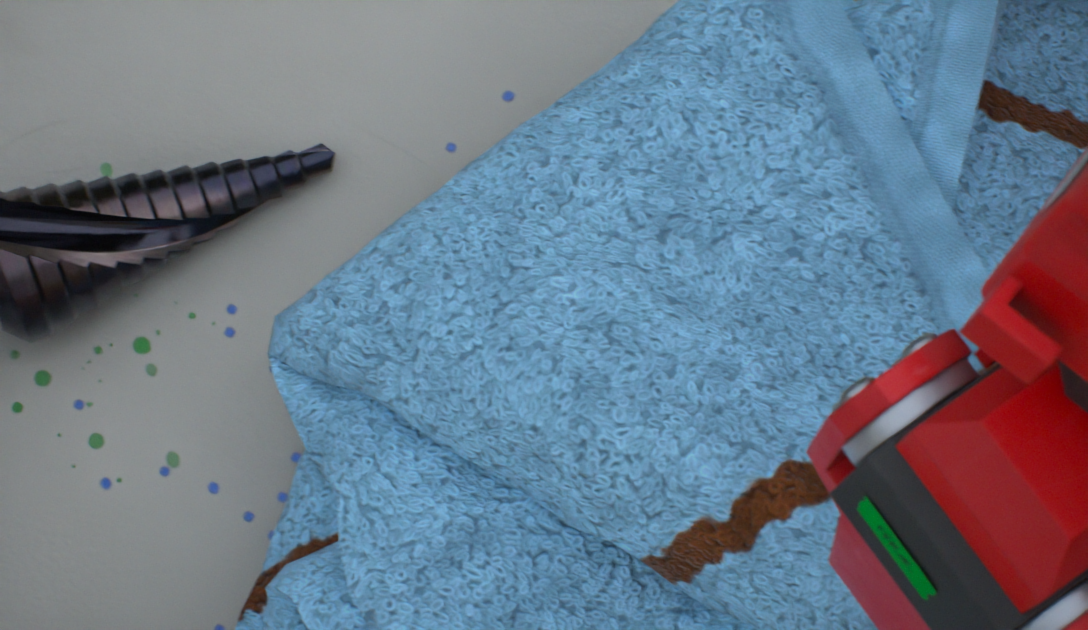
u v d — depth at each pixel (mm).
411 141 562
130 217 542
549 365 484
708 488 469
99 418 555
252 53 564
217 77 563
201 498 554
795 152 503
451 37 565
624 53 520
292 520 535
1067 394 349
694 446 472
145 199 541
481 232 500
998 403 352
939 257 493
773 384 480
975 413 351
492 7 565
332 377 505
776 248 496
